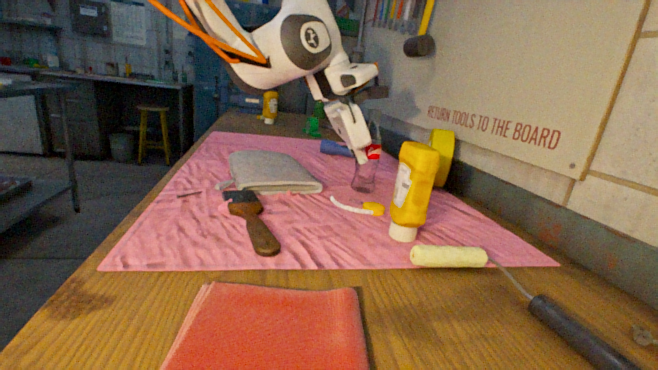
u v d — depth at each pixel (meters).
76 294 0.298
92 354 0.241
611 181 0.478
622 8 0.458
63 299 0.290
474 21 0.789
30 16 3.356
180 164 0.729
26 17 3.247
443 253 0.420
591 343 0.294
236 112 1.643
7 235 1.896
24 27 3.377
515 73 0.653
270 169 0.673
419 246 0.424
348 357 0.255
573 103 0.528
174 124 4.007
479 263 0.432
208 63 3.478
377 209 0.580
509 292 0.397
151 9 3.569
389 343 0.292
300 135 1.310
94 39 3.550
